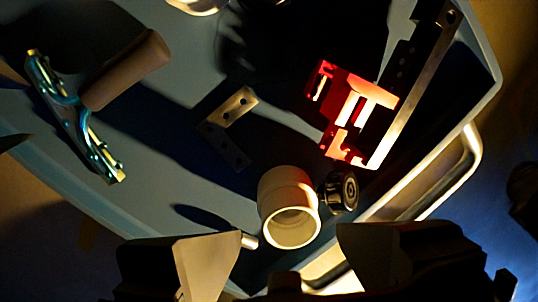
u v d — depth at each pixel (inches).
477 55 6.79
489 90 7.03
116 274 57.85
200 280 3.75
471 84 7.74
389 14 6.59
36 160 7.55
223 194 9.38
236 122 8.04
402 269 2.80
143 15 6.14
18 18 5.37
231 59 7.06
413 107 6.61
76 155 8.10
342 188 7.89
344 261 11.73
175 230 10.15
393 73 6.92
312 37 6.89
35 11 5.41
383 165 9.24
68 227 49.03
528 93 39.73
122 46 6.50
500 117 42.34
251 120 8.05
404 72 6.47
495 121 42.75
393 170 9.17
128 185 8.91
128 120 7.68
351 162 7.53
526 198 44.60
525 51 35.15
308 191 7.95
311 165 9.02
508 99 40.33
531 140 45.93
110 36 6.29
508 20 32.34
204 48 6.83
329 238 9.85
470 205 54.16
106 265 55.95
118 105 7.39
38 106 6.98
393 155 9.05
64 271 57.60
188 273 3.43
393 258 3.11
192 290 3.47
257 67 7.24
